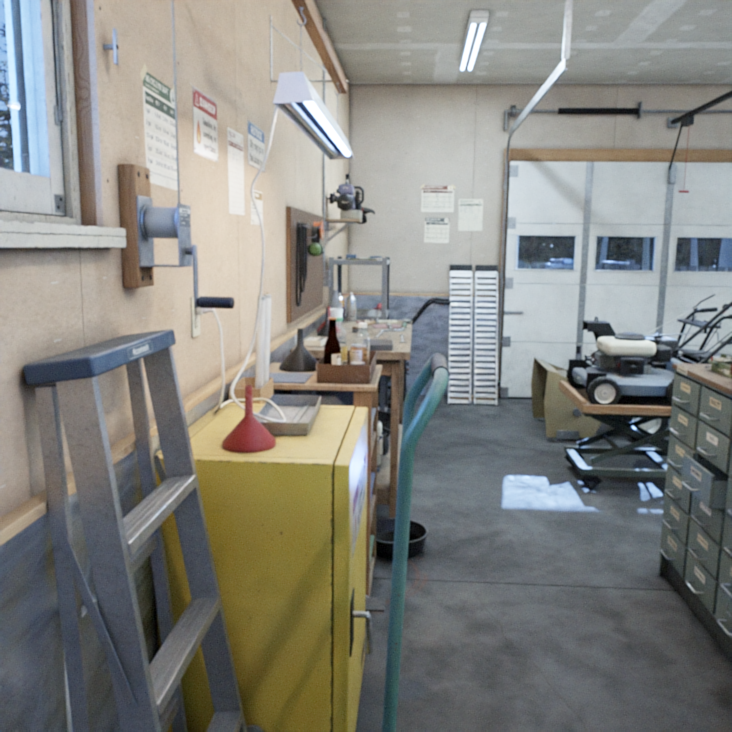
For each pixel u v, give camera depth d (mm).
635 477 4409
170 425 1546
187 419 1928
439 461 4684
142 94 1641
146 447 1560
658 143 6314
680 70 5762
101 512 1182
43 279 1224
